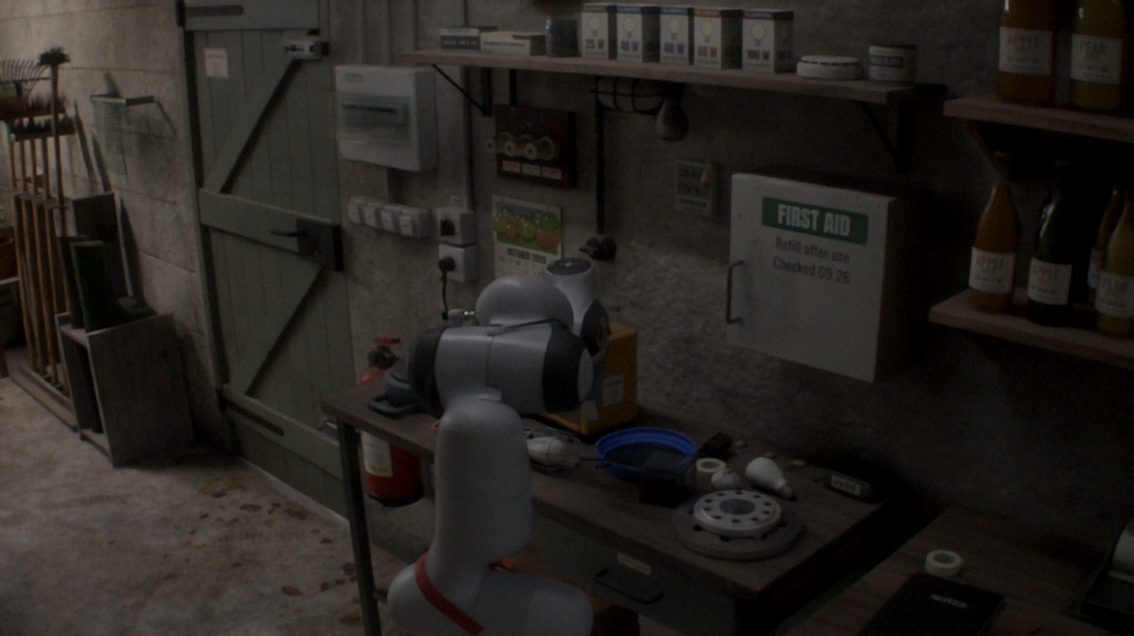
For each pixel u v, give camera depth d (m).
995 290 1.463
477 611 1.277
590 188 2.257
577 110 2.223
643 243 2.196
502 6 2.290
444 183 2.583
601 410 2.089
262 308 3.428
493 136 2.420
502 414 1.229
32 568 3.071
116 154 3.936
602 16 1.938
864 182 1.762
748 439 2.108
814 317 1.786
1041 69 1.355
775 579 1.619
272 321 3.361
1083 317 1.459
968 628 1.432
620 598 1.829
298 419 3.457
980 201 1.660
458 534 1.242
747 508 1.779
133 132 3.775
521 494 1.245
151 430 3.869
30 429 4.097
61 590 2.962
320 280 3.132
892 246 1.667
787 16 1.716
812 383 1.994
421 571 1.297
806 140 1.863
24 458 3.834
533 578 1.311
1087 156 1.508
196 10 3.223
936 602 1.504
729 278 1.842
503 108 2.341
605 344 1.804
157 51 3.489
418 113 2.496
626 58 1.919
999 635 1.425
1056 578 1.555
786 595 1.760
